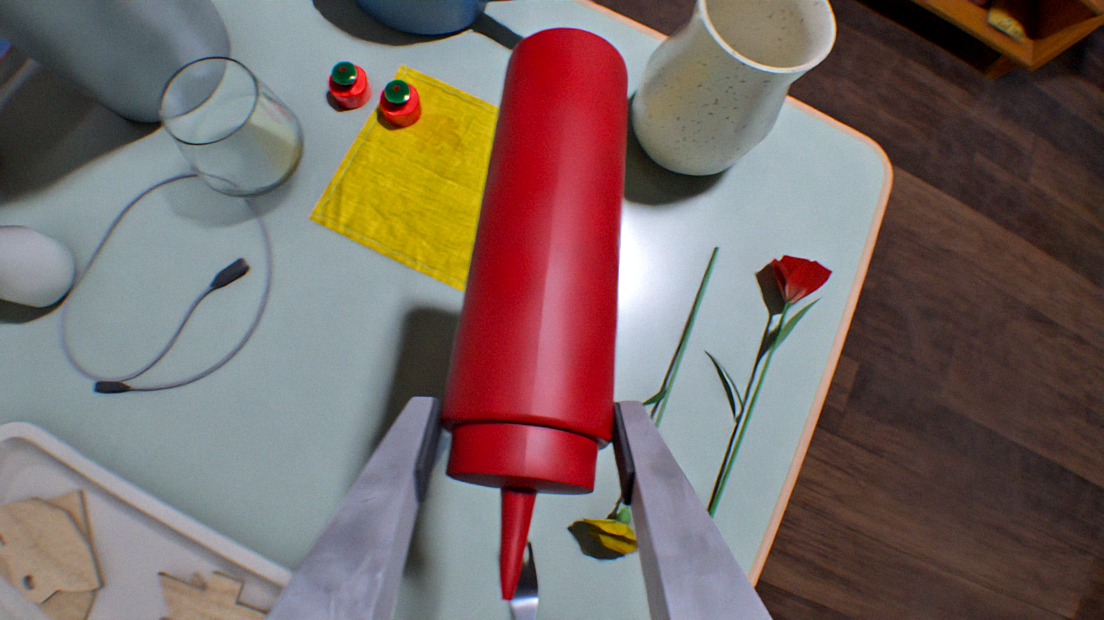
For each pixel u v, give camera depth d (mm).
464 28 525
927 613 1147
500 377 161
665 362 471
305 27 510
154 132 474
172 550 397
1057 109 1511
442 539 423
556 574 425
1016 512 1219
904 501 1201
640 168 509
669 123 435
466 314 182
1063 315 1352
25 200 448
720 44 347
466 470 158
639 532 143
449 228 478
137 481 409
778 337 458
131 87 410
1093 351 1339
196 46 430
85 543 380
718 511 447
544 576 424
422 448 157
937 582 1165
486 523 429
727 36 463
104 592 383
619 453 165
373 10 495
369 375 446
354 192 477
